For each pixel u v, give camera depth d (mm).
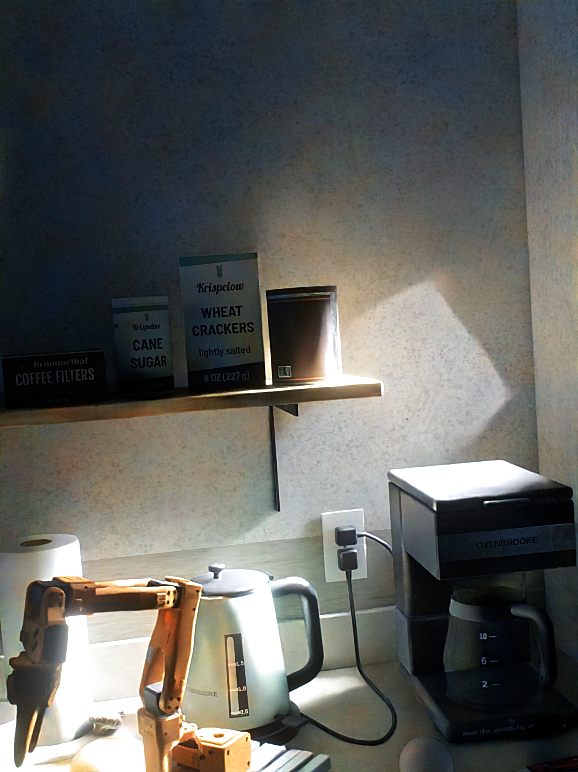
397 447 1644
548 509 1303
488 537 1294
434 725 1385
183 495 1579
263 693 1346
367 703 1479
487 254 1656
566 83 1497
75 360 1349
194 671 1352
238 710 1331
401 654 1539
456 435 1663
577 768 1221
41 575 1386
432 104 1622
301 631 1612
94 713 1426
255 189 1573
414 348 1640
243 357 1462
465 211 1644
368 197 1610
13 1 1485
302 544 1622
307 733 1387
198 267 1447
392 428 1641
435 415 1654
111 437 1551
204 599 1345
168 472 1572
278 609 1620
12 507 1528
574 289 1524
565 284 1551
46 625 999
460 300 1651
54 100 1505
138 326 1404
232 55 1554
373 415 1633
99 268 1533
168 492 1574
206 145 1554
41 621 1008
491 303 1662
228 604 1338
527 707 1349
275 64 1568
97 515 1554
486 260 1656
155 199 1543
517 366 1678
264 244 1581
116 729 1445
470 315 1656
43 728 1399
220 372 1460
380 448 1639
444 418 1658
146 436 1562
